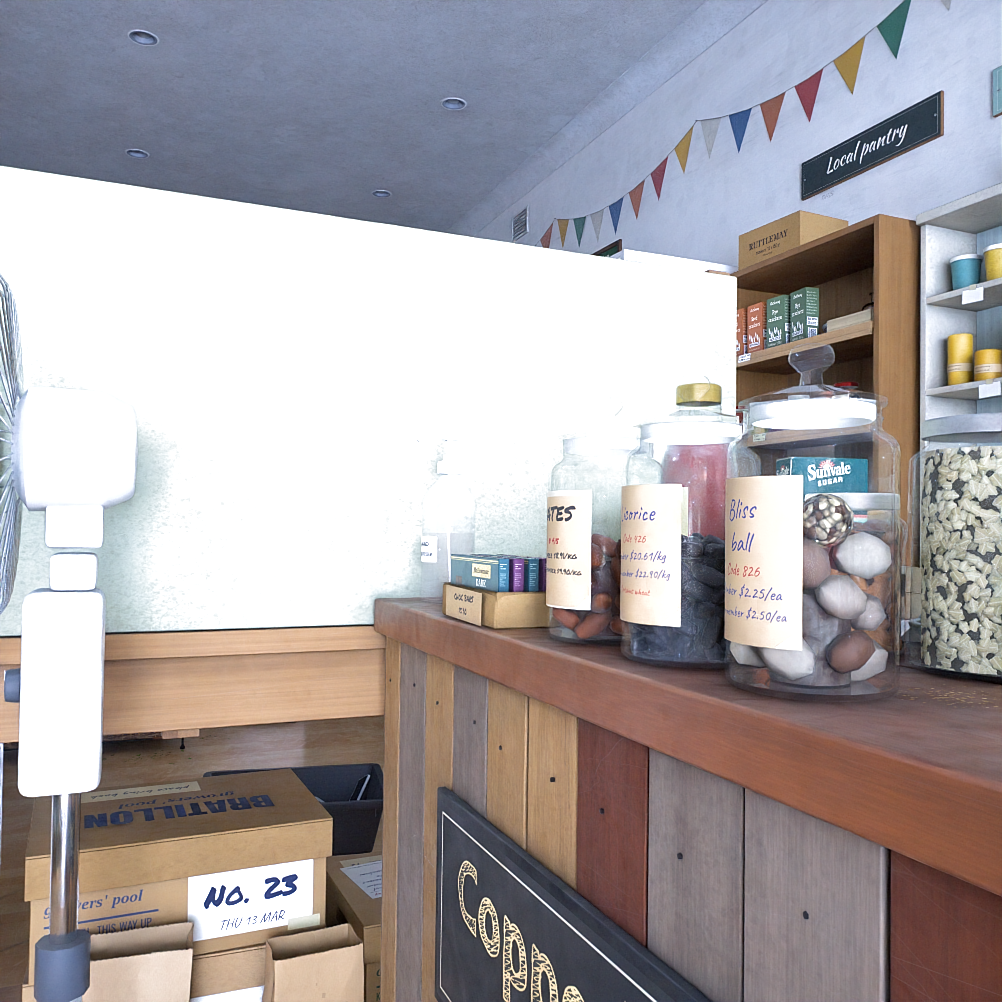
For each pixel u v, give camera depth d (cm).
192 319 113.0
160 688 114.1
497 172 558.6
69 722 83.4
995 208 241.7
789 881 47.0
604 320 136.7
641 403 139.1
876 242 255.6
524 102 466.1
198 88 455.6
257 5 382.0
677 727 54.0
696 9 380.0
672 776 57.1
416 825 104.8
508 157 535.7
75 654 83.7
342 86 451.6
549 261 133.2
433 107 473.0
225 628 114.0
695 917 54.6
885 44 299.2
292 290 118.0
